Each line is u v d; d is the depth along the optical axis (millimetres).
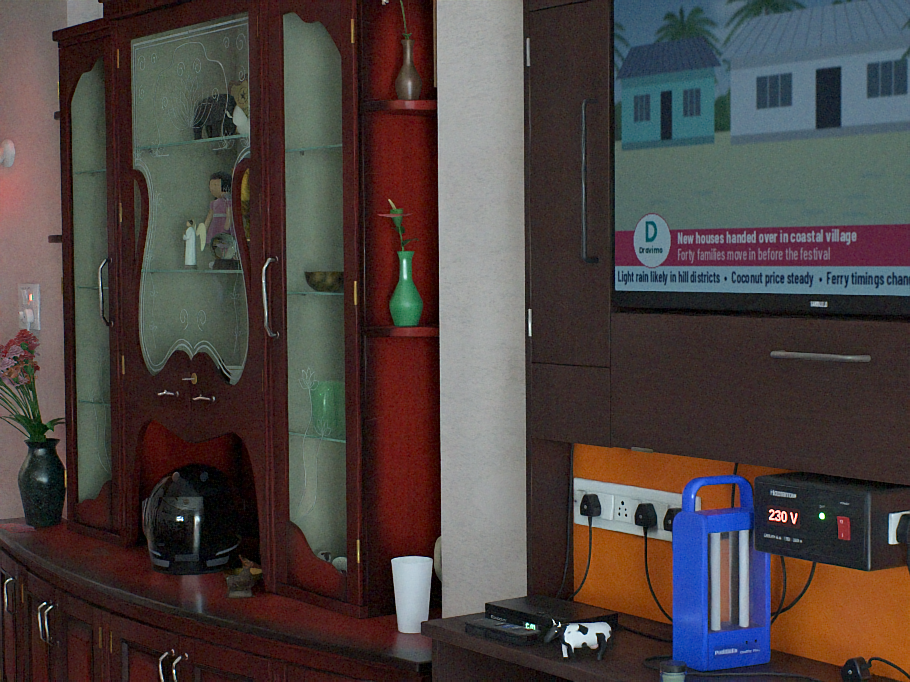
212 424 4337
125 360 4732
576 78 3121
